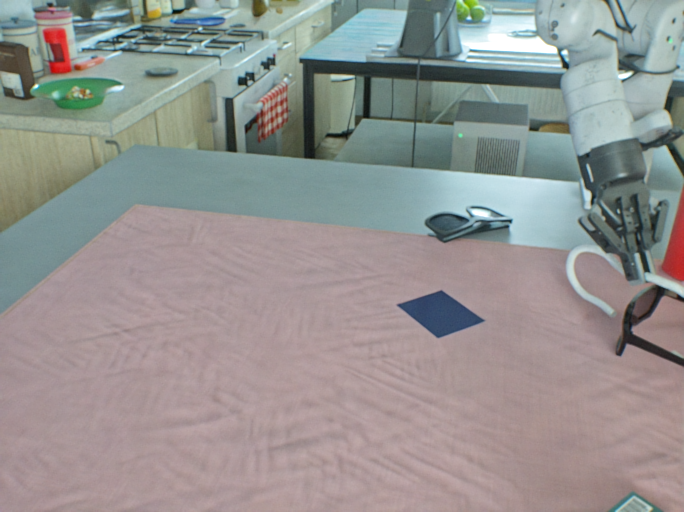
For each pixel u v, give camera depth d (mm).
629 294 954
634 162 823
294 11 3077
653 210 864
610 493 637
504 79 2406
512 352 831
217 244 1076
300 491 636
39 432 701
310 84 2568
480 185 1305
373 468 662
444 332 867
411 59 2446
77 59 2131
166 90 1865
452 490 639
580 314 908
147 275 988
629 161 822
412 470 661
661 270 1016
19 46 1700
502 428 713
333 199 1239
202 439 695
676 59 1115
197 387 767
